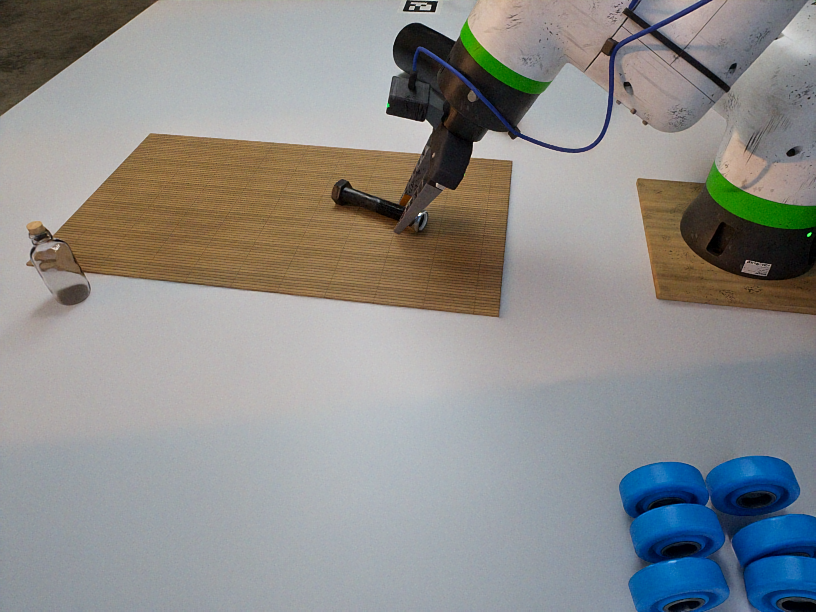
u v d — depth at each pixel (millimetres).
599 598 445
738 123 621
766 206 628
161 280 702
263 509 499
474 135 633
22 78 3211
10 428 559
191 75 1104
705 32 478
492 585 453
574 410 565
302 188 830
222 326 649
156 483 517
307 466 527
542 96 1027
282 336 637
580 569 461
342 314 660
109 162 891
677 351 616
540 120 967
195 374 602
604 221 774
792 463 523
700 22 477
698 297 658
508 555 469
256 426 557
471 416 562
